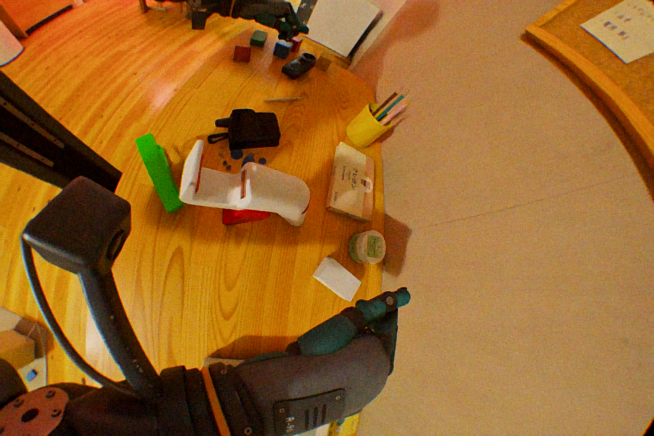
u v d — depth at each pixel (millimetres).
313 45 730
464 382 110
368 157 348
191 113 212
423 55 295
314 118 330
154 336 124
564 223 73
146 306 131
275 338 198
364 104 440
